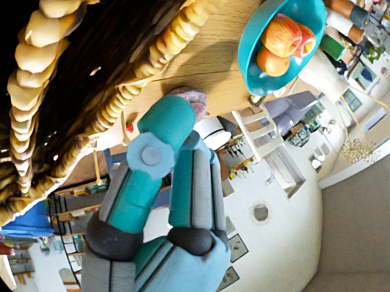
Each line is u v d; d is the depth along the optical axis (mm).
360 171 1867
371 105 3903
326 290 776
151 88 259
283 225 2248
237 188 2644
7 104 78
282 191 2743
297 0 168
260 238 2055
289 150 3518
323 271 1318
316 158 3530
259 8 161
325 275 1171
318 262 1619
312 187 2912
